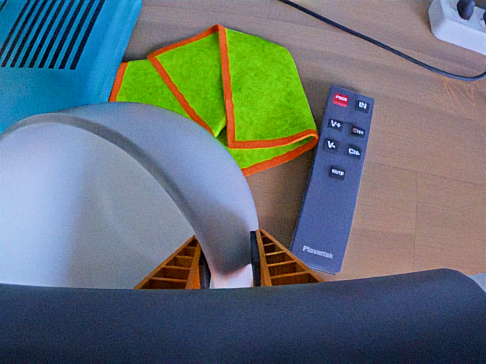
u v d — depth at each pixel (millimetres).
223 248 131
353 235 352
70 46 351
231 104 380
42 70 342
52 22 363
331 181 350
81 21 362
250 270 158
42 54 349
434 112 399
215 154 159
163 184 122
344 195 345
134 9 409
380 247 349
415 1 460
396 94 405
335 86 384
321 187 347
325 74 411
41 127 141
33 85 336
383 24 441
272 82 394
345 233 334
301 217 338
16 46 354
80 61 345
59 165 204
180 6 442
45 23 363
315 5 447
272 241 140
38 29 360
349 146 358
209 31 425
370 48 426
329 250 328
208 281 135
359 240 351
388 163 377
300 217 339
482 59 431
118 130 125
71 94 332
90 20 363
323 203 343
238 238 145
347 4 450
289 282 109
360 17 443
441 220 358
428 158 380
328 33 432
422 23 446
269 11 441
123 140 123
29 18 367
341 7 448
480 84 417
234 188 156
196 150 148
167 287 109
